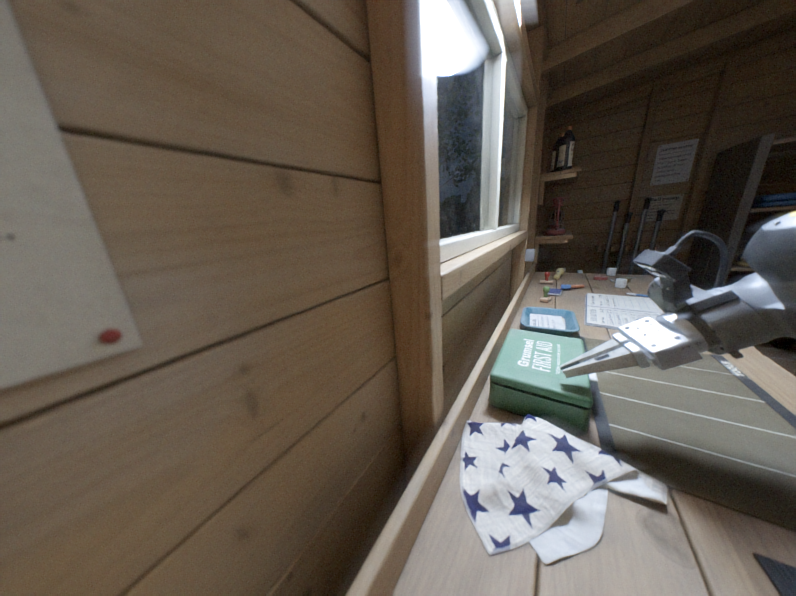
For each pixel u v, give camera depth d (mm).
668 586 254
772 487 329
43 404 123
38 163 114
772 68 1551
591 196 2213
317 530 299
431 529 319
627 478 356
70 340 127
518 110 1078
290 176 222
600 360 405
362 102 290
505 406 499
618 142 2023
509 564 281
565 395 427
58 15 117
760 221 1737
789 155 1602
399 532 265
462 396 459
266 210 207
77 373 131
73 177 123
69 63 120
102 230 134
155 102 146
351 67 270
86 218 128
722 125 1715
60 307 124
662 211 1830
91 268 131
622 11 1108
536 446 386
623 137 2000
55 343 123
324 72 242
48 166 117
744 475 346
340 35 255
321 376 277
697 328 346
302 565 281
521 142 1172
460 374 748
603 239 2250
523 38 702
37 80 112
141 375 154
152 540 165
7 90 107
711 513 310
